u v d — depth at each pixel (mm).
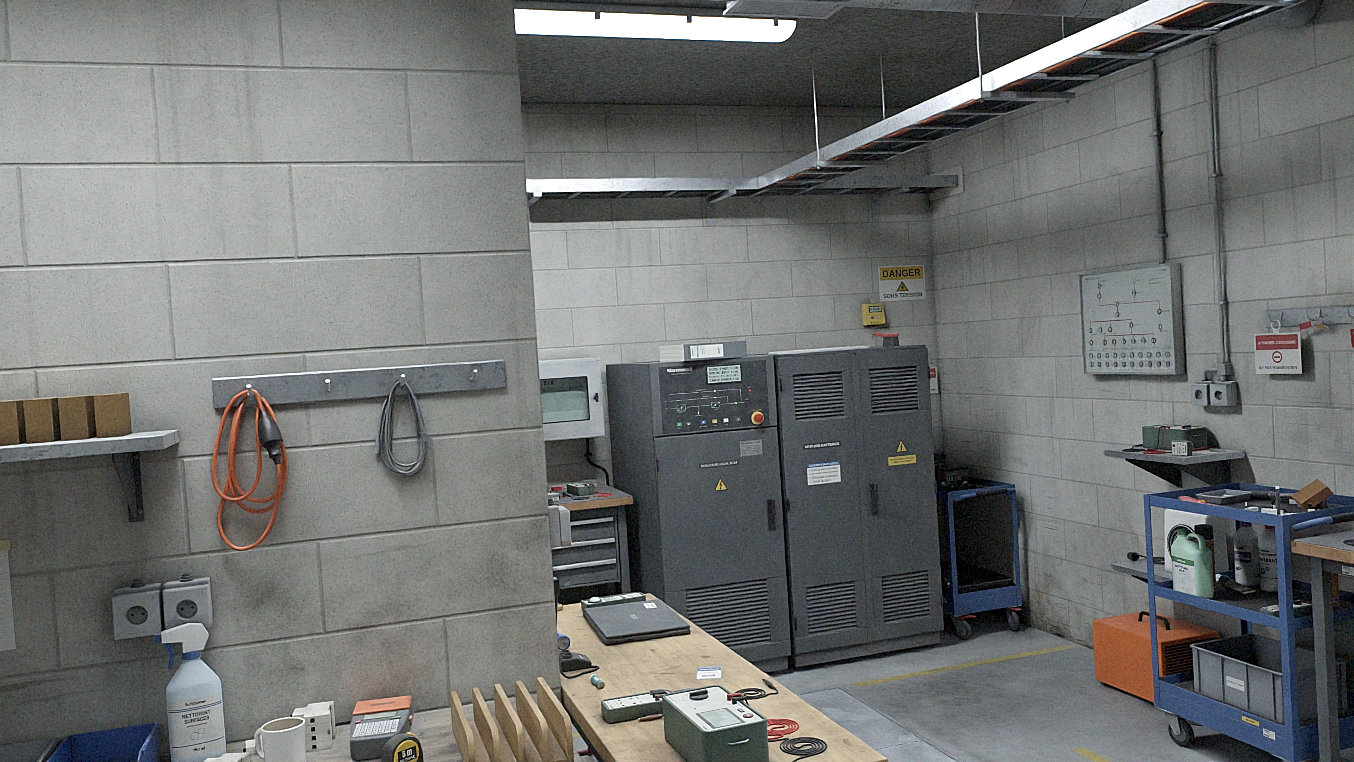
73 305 2116
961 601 5354
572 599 5500
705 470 4826
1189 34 3065
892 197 6079
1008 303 5510
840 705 4514
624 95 5375
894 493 5135
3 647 2081
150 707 2164
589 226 5516
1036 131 5201
